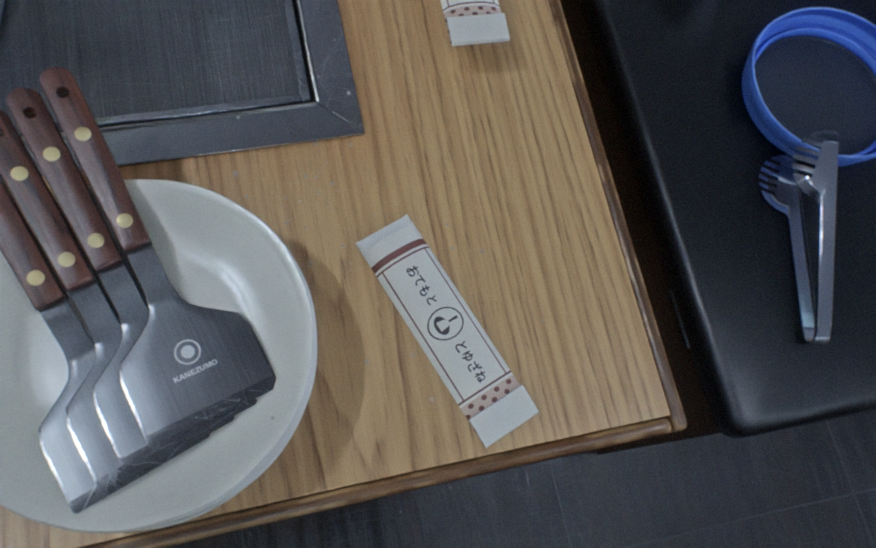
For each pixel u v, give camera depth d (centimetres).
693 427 76.8
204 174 39.8
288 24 43.1
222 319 33.5
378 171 41.0
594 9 81.4
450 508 103.2
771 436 111.7
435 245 40.1
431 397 37.5
